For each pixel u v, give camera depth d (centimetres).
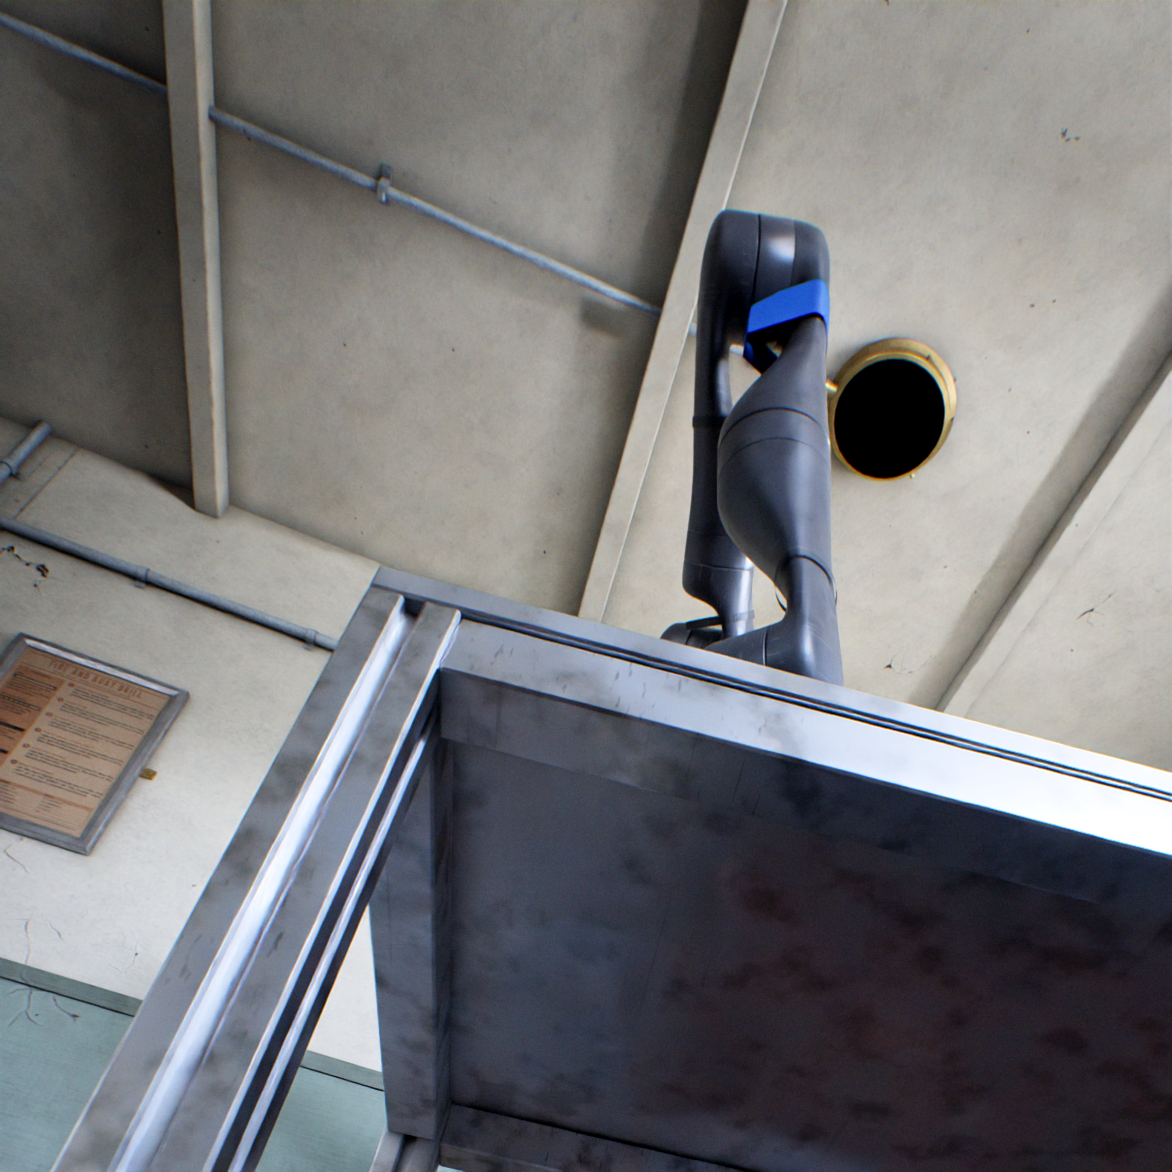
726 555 100.0
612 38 156.1
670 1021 66.2
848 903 55.2
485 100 164.3
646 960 61.6
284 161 174.7
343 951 38.5
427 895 54.2
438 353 195.2
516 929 61.2
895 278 174.8
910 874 52.9
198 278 185.8
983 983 58.7
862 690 239.3
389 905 55.3
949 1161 74.6
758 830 52.1
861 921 56.2
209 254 183.6
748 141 163.4
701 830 52.6
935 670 232.3
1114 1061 62.5
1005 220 166.4
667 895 56.9
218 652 205.1
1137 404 183.1
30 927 165.5
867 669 234.7
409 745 41.1
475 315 189.1
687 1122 75.8
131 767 183.8
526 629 44.8
